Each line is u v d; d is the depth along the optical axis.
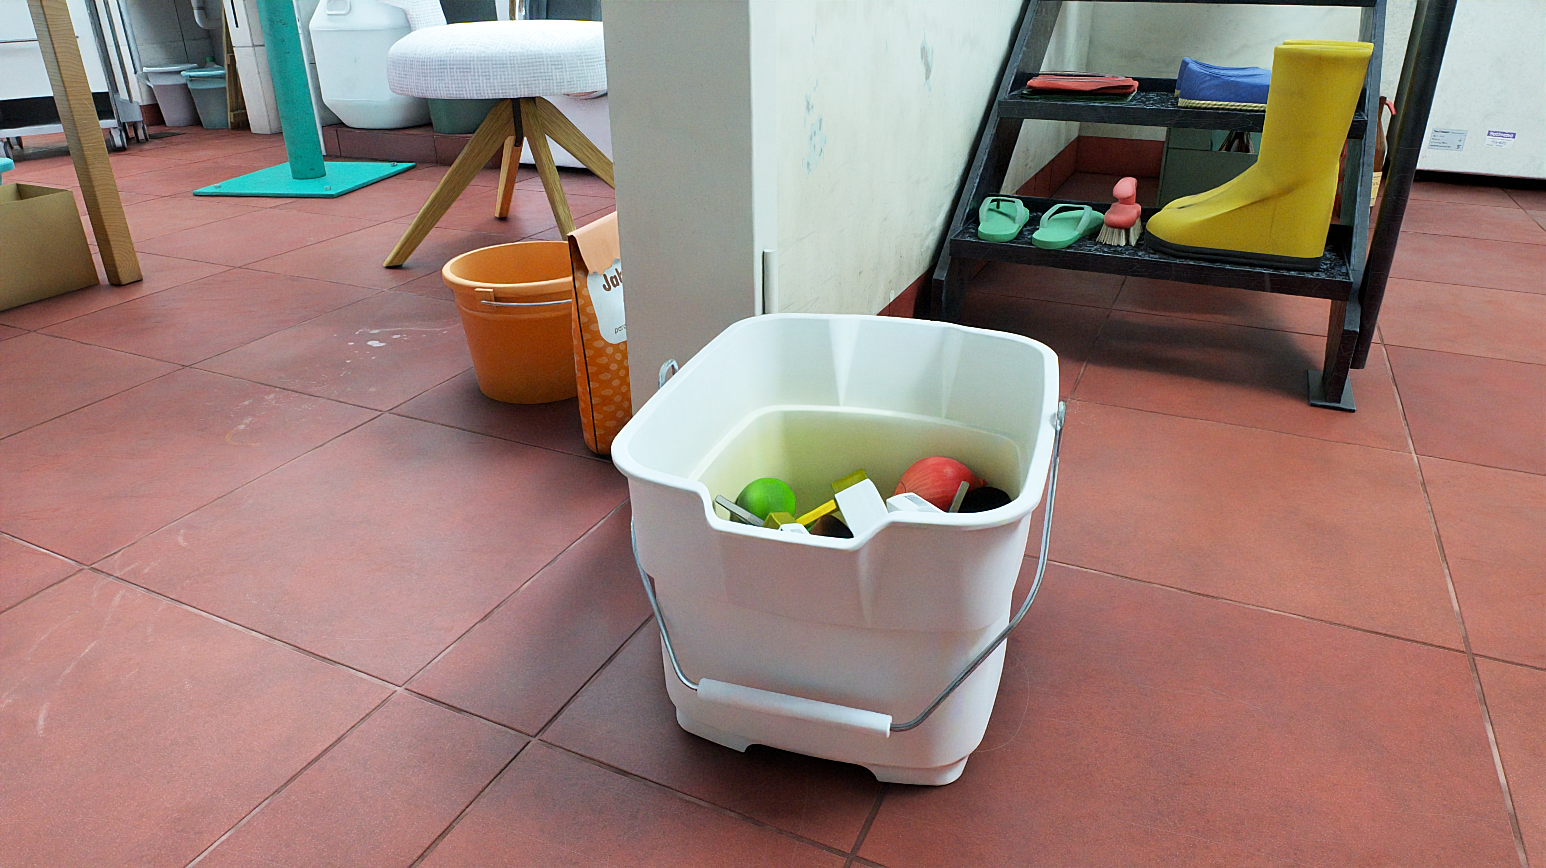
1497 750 0.781
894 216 1.443
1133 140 2.879
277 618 0.965
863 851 0.704
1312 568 1.023
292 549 1.081
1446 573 1.012
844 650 0.696
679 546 0.697
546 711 0.842
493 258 1.521
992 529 0.629
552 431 1.351
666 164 1.014
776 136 1.008
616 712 0.840
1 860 0.696
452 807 0.744
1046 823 0.724
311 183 2.907
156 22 4.193
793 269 1.134
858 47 1.197
